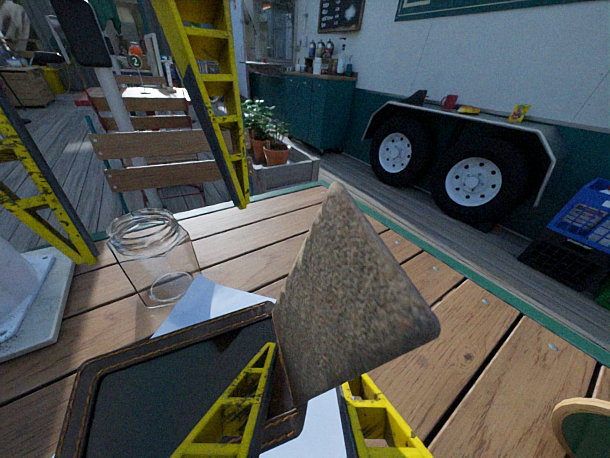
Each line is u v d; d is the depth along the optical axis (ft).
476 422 0.637
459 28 5.634
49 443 0.549
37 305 0.795
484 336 0.852
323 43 9.274
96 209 5.545
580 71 4.301
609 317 3.919
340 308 0.204
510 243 5.521
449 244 5.326
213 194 6.533
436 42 6.128
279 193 1.670
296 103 9.973
